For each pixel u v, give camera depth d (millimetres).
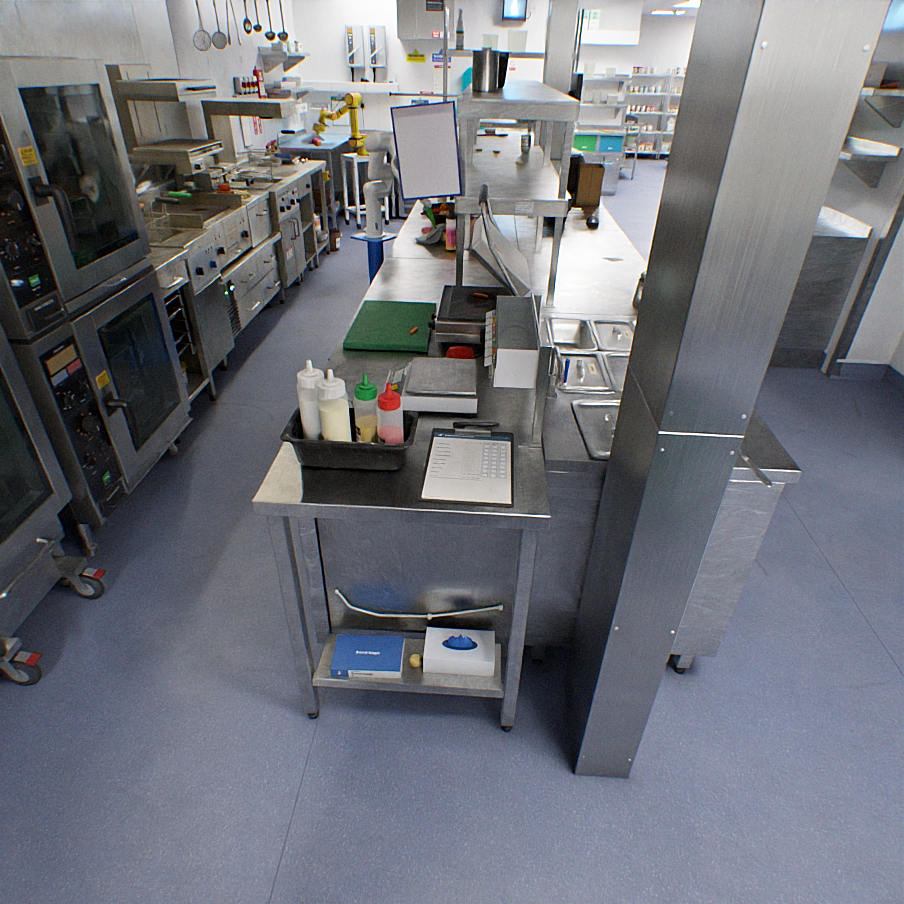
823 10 769
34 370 1998
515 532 1678
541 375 1519
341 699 1972
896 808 1720
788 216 905
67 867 1550
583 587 1825
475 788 1741
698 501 1205
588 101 9185
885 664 2136
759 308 984
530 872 1564
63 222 1974
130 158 3910
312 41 7410
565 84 3953
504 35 7267
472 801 1710
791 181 879
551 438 1661
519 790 1739
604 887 1539
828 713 1969
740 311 989
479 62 2512
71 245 2016
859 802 1732
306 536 1733
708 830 1659
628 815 1688
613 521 1444
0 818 1645
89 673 2033
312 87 7203
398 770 1780
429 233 3320
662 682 2054
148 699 1957
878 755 1852
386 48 7407
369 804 1697
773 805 1720
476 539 1700
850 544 2672
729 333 1011
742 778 1783
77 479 2245
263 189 4595
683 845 1626
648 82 12846
